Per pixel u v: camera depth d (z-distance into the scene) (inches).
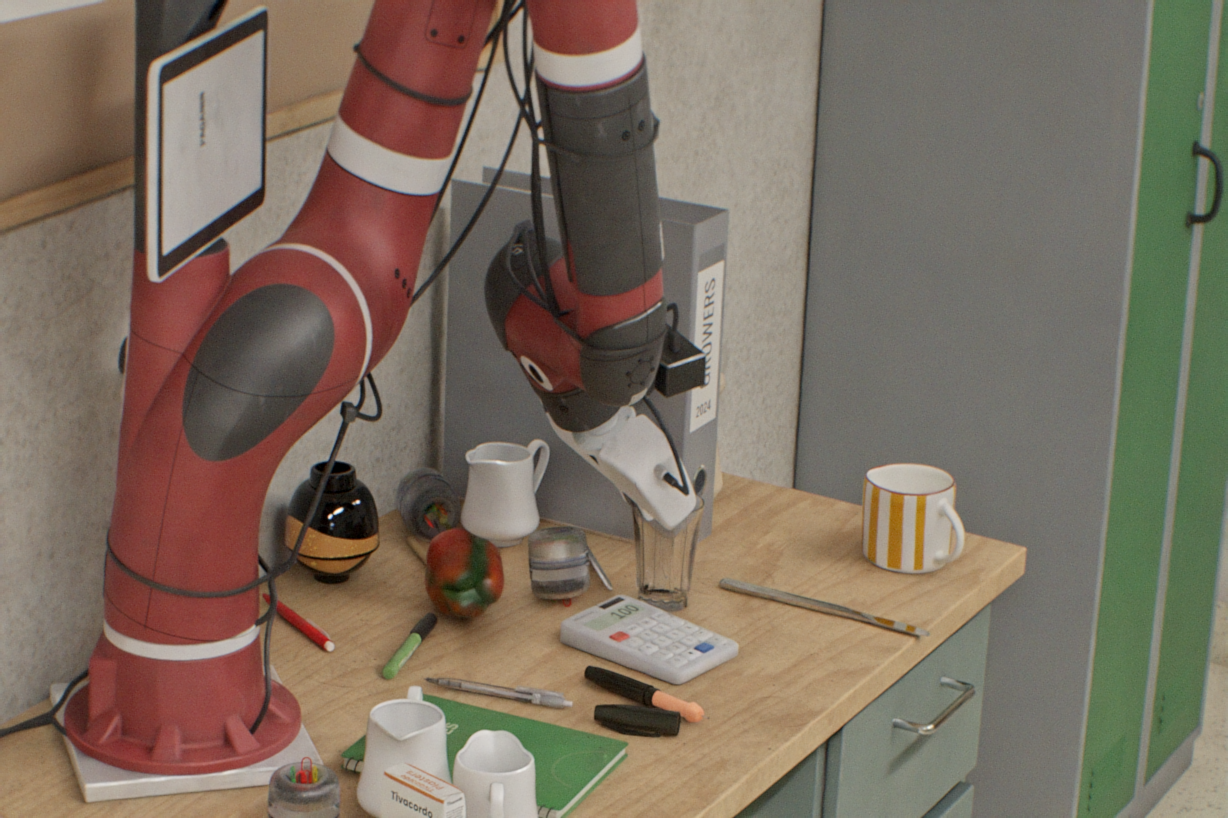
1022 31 144.55
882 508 118.22
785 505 125.21
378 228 99.52
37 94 96.42
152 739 98.79
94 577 106.13
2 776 98.63
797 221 152.88
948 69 147.24
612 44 92.18
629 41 92.65
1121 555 154.48
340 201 99.49
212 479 94.84
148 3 91.36
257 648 100.14
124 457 97.02
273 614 99.64
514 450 120.07
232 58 94.51
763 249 149.95
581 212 95.69
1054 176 146.08
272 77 108.16
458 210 119.53
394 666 107.11
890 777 116.17
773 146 148.42
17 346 99.31
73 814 96.38
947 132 148.34
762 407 153.90
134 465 96.24
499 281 103.09
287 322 94.00
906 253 151.60
